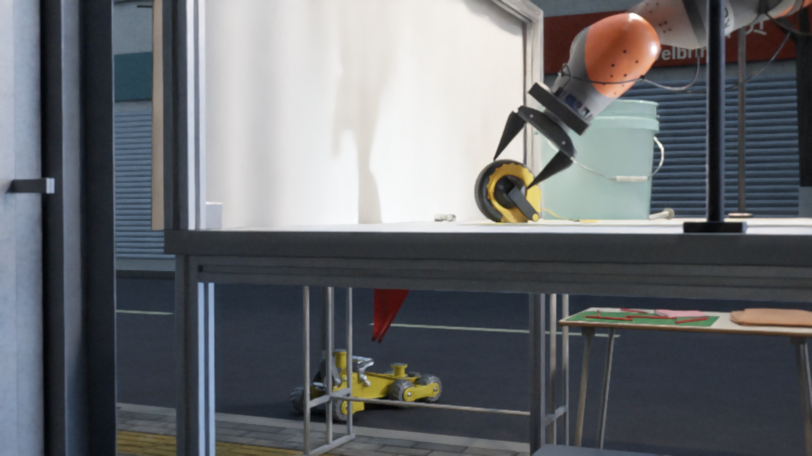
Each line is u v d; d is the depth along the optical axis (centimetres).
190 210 124.0
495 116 257.7
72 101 118.4
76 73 119.0
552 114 176.0
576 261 103.8
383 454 361.3
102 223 119.7
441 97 222.0
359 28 181.7
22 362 109.0
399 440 383.1
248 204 146.8
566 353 347.0
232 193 140.8
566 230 113.7
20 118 108.5
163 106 124.8
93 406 120.8
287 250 117.9
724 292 98.7
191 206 124.2
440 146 222.1
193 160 124.5
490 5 252.2
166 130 124.7
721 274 98.8
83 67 120.1
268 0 150.5
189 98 123.7
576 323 305.5
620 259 101.8
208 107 135.4
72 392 118.6
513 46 271.1
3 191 105.1
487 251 107.7
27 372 109.6
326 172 168.6
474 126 241.1
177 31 124.8
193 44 125.8
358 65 181.4
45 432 112.9
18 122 108.3
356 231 114.2
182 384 125.6
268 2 150.5
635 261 101.2
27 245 109.6
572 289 104.9
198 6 125.5
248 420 419.9
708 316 313.2
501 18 261.9
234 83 141.6
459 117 229.9
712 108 100.9
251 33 147.0
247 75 146.1
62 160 111.2
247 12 146.0
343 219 176.6
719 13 100.5
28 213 109.7
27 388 109.6
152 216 126.0
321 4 167.1
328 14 169.0
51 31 111.5
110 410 119.7
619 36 170.0
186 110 123.4
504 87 264.6
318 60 166.4
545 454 269.3
